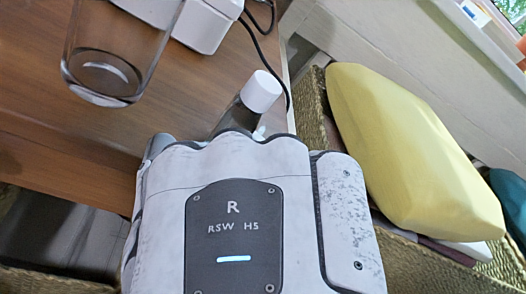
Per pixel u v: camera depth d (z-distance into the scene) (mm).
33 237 672
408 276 564
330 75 613
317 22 665
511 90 871
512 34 878
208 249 78
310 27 673
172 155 111
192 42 322
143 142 230
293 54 778
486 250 730
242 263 74
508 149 1051
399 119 501
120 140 219
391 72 759
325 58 734
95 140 208
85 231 757
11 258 625
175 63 310
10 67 203
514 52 768
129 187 281
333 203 90
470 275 562
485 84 855
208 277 72
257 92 214
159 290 71
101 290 609
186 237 82
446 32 742
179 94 286
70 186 278
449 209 447
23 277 558
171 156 110
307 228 83
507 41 744
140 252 82
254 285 70
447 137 624
